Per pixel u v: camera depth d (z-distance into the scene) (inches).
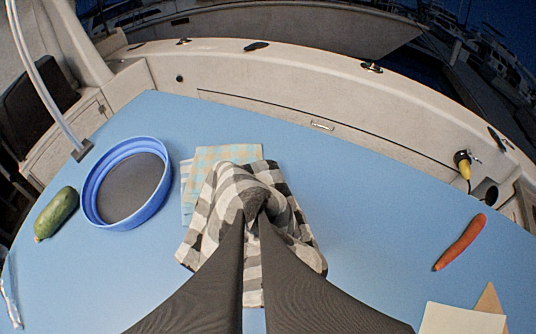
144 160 12.69
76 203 10.13
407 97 21.98
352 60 28.12
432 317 5.90
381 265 8.19
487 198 22.78
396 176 11.39
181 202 10.47
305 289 2.10
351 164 12.08
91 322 6.03
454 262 7.45
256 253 6.02
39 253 7.80
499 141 16.46
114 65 38.81
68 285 7.02
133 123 15.86
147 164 12.42
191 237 8.99
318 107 30.73
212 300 2.01
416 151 26.83
